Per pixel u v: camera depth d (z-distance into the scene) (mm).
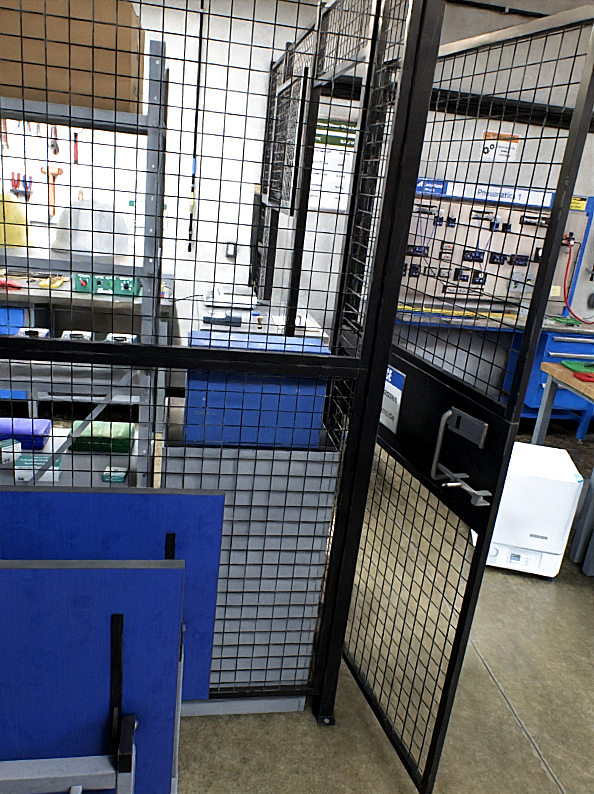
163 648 1210
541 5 4528
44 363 1838
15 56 1497
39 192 4395
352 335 2063
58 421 4399
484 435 1533
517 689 2434
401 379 1924
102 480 1884
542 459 3206
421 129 1599
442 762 2084
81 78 1529
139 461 1819
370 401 1828
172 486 1856
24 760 1178
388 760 2069
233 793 1901
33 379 1700
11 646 1155
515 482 3030
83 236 1723
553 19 1323
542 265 1362
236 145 4516
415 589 2978
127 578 1140
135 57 1614
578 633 2797
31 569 1103
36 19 1478
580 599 3044
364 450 1878
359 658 2502
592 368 3640
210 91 4374
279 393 1799
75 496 1371
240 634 2071
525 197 4815
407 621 2750
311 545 2001
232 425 1813
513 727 2255
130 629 1182
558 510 3033
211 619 1548
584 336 4771
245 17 4259
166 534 1441
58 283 4337
